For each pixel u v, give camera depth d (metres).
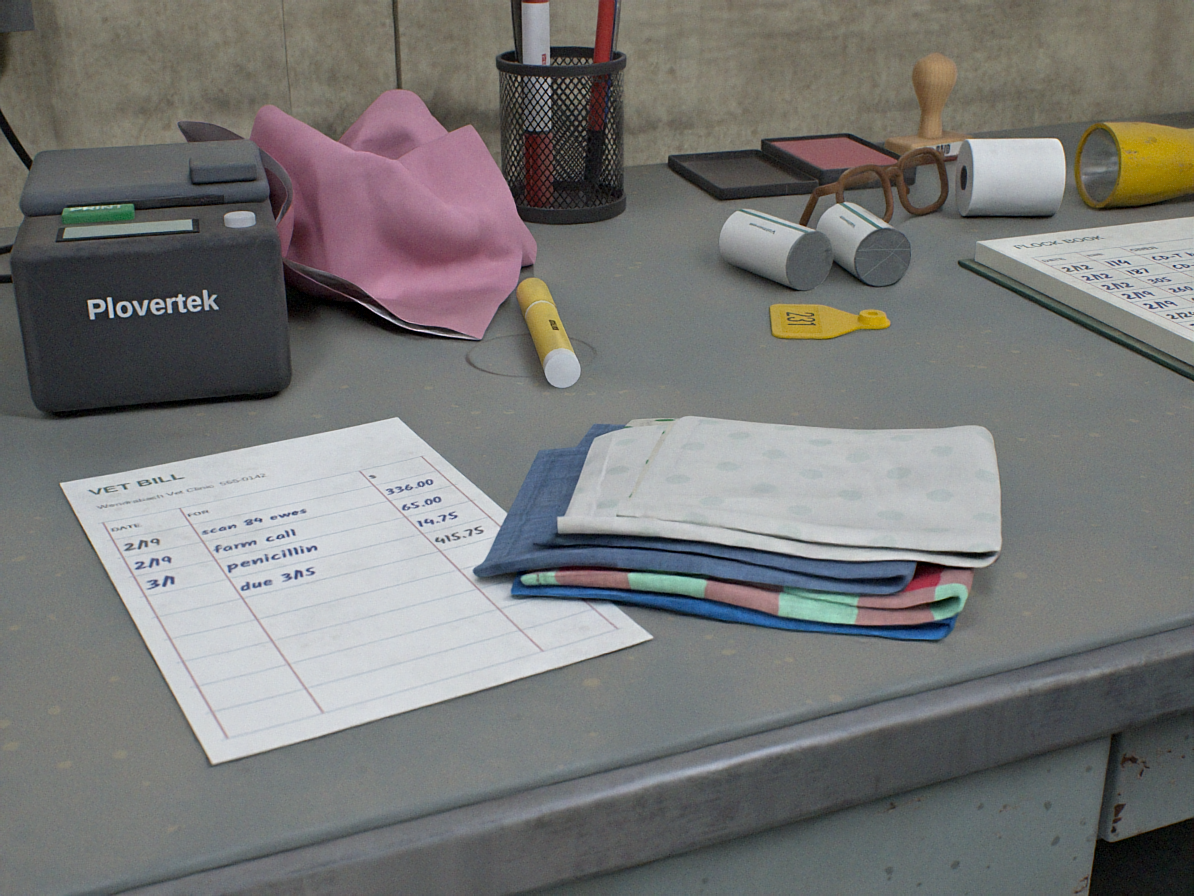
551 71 0.918
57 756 0.423
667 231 0.940
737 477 0.554
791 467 0.562
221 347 0.655
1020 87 1.231
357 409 0.665
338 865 0.390
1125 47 1.257
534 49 0.941
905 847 0.486
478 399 0.676
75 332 0.637
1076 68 1.246
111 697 0.451
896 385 0.689
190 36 0.971
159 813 0.399
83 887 0.373
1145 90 1.281
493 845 0.406
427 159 0.826
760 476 0.555
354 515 0.565
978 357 0.723
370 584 0.515
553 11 1.058
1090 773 0.508
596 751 0.424
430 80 1.042
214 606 0.501
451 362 0.721
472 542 0.544
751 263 0.837
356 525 0.558
